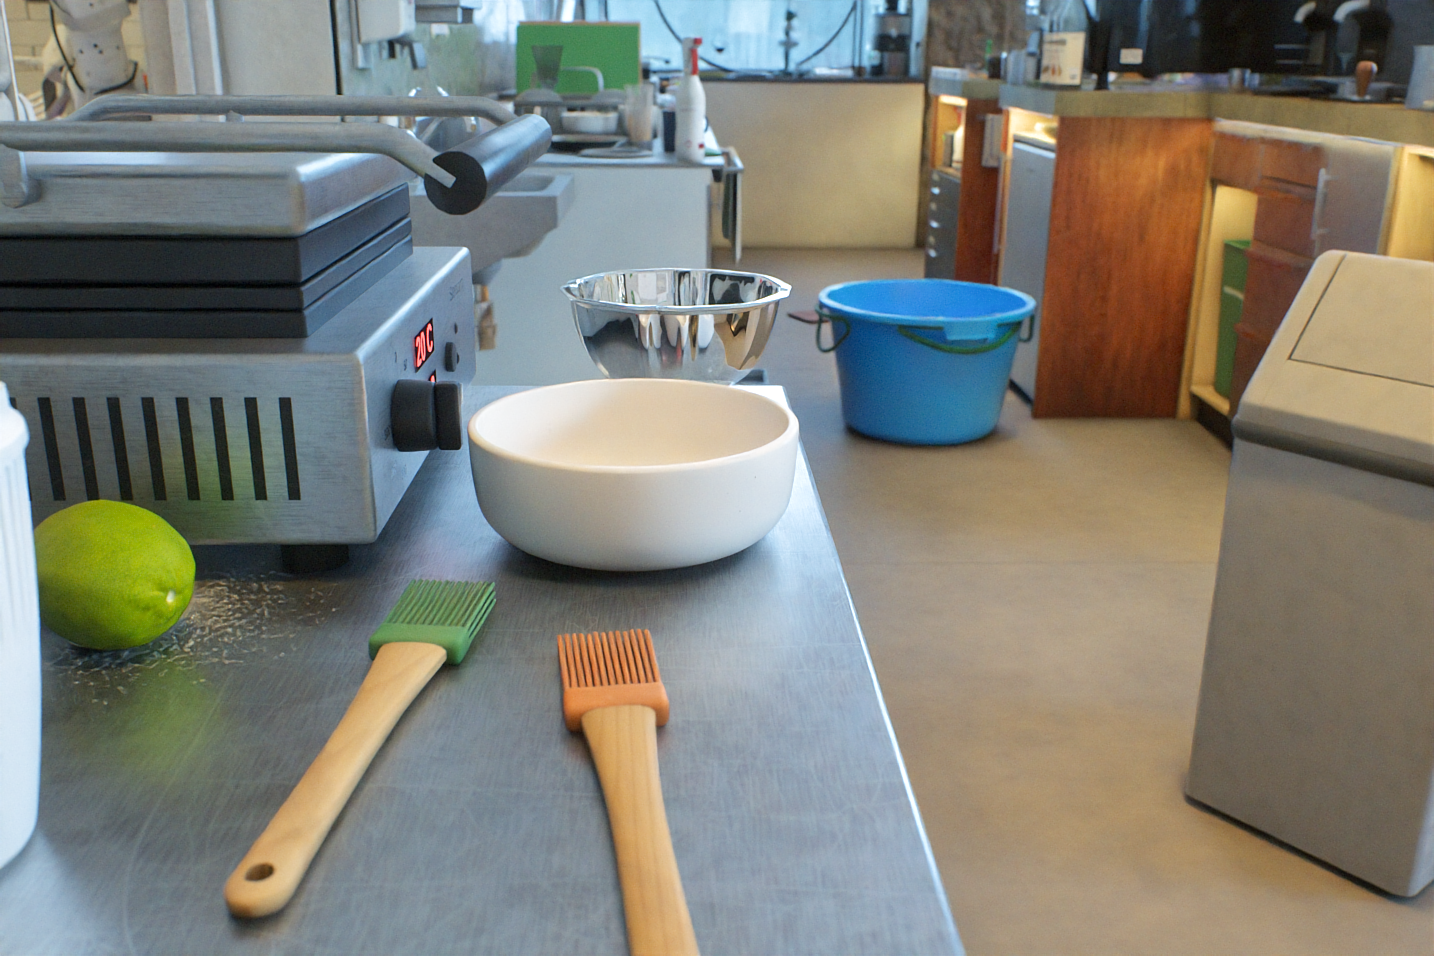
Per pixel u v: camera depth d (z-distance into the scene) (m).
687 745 0.434
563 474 0.538
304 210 0.534
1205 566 2.940
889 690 2.364
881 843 0.381
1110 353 4.041
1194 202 3.901
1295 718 1.843
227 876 0.364
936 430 3.759
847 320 3.714
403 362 0.609
